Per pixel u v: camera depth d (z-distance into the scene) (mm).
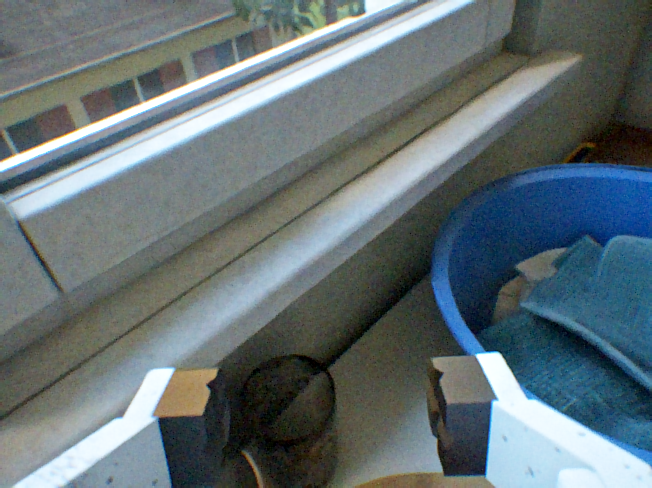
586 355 446
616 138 924
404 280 573
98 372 278
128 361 282
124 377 274
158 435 90
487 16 487
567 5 590
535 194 527
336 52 384
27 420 258
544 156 767
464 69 545
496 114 474
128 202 279
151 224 297
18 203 251
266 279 325
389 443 433
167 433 91
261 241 358
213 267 338
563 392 410
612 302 480
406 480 399
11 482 234
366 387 477
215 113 314
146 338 294
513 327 441
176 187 299
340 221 366
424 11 445
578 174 524
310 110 357
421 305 551
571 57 564
